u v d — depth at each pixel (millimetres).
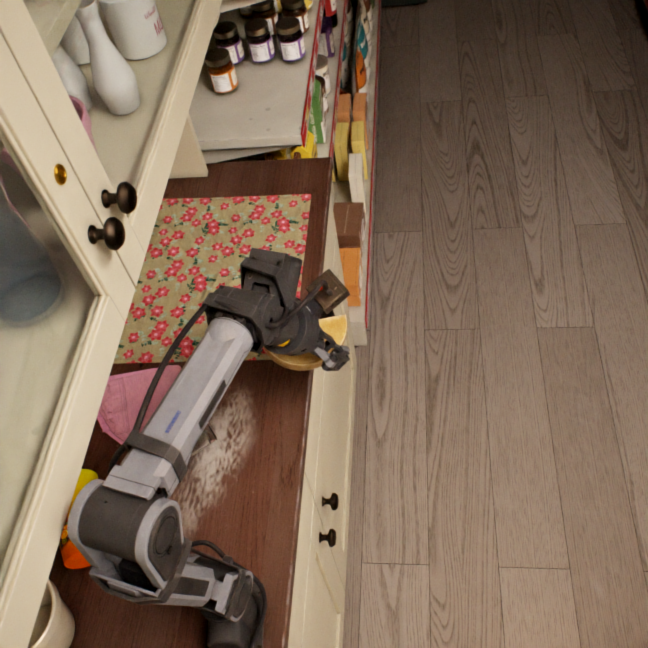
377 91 3122
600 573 1776
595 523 1853
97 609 1008
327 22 2368
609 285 2316
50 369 750
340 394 1790
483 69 3121
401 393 2168
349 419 1959
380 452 2056
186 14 1172
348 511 1851
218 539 1048
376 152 2872
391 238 2570
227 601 820
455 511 1920
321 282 881
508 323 2275
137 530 608
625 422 2015
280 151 1890
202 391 711
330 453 1583
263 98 1731
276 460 1115
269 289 855
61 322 789
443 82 3101
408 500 1956
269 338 813
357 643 1748
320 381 1399
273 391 1195
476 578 1807
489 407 2100
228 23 1786
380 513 1944
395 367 2228
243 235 1432
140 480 639
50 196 644
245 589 870
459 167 2754
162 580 647
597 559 1797
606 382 2101
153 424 685
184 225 1472
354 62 2670
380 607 1793
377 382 2203
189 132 1466
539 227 2510
